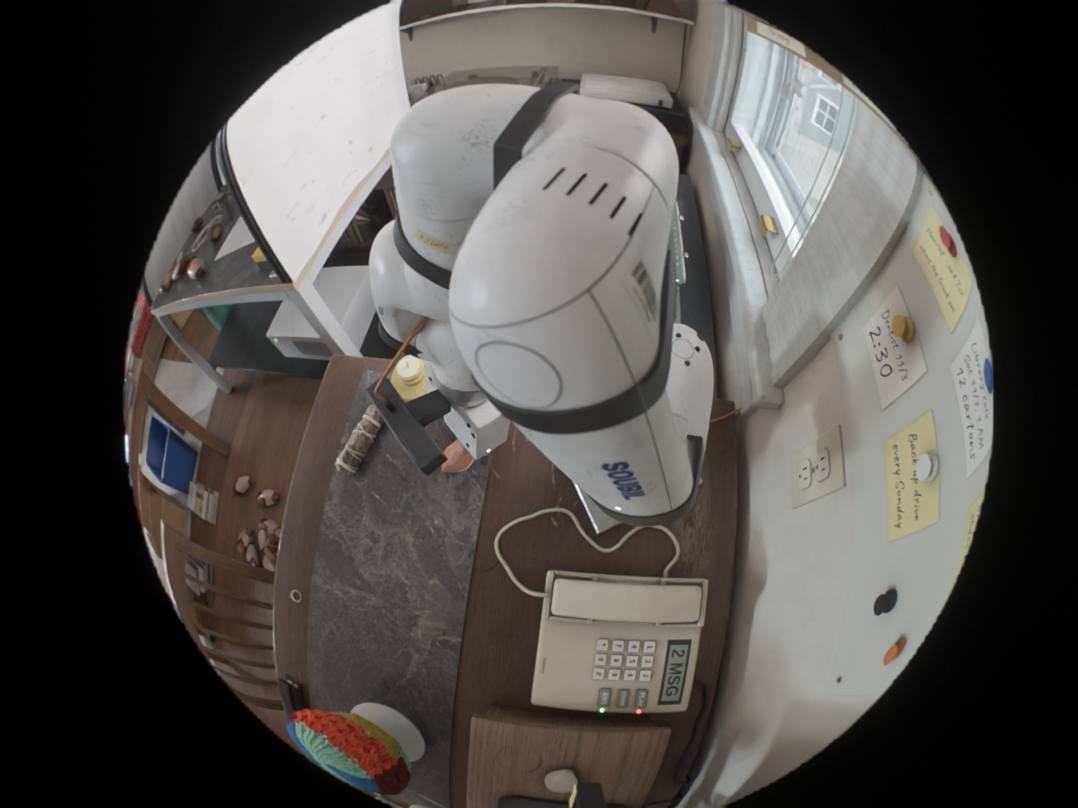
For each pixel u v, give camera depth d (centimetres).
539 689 41.6
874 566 23.0
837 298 33.5
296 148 48.9
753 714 32.9
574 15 86.0
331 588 48.1
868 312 29.1
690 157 109.8
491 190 18.5
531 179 12.5
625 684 40.9
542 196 11.9
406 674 43.5
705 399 30.3
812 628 30.2
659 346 14.2
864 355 30.1
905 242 20.8
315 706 37.8
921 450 19.9
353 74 52.0
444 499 54.7
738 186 69.3
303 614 46.0
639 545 52.6
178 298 67.4
